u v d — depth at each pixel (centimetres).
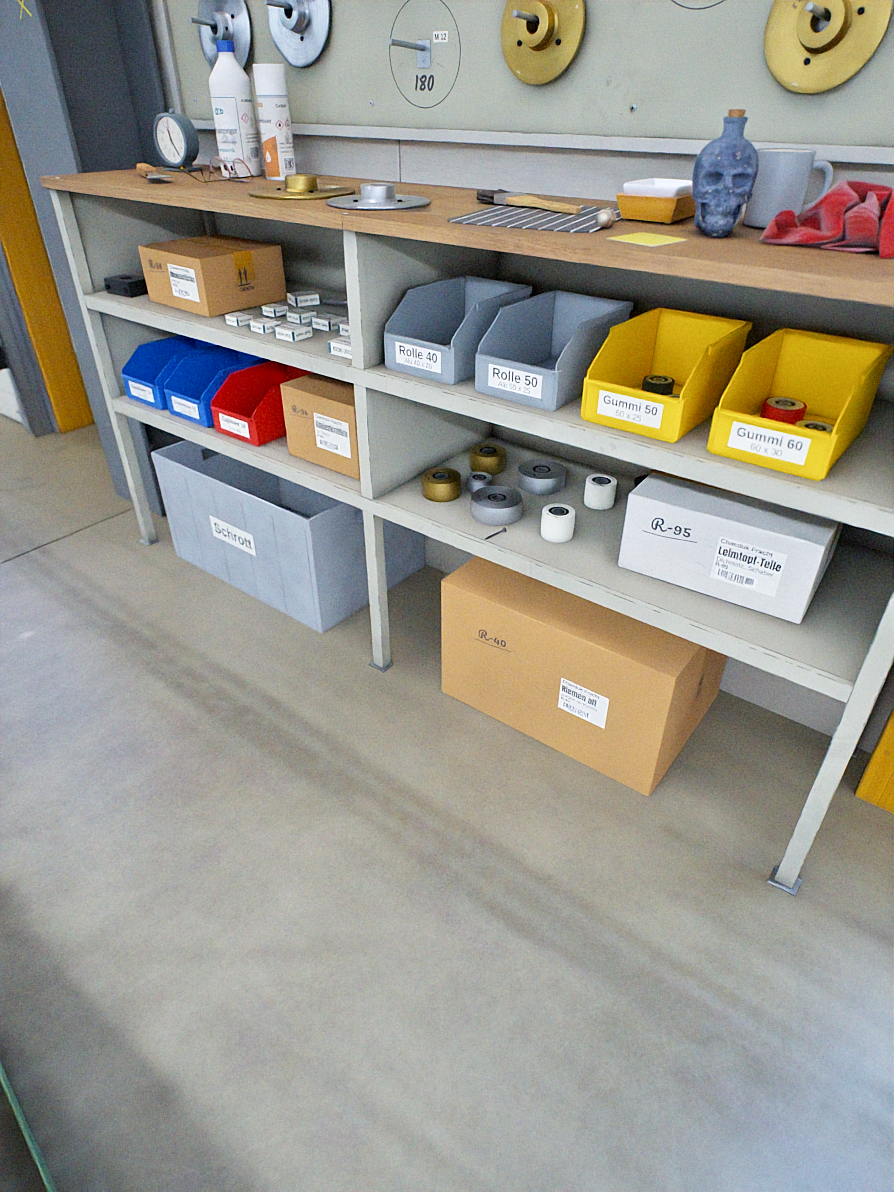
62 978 112.8
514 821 137.0
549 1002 110.0
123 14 182.5
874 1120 97.5
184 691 166.2
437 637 182.6
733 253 91.4
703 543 116.1
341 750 151.6
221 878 127.1
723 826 136.2
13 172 244.9
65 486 250.9
